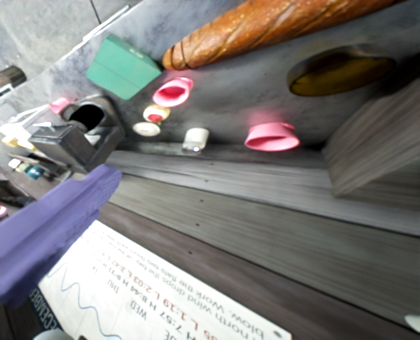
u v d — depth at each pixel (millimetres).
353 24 206
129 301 321
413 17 184
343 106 282
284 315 231
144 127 579
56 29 1140
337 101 279
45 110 765
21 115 973
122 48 345
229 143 478
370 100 254
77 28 1061
